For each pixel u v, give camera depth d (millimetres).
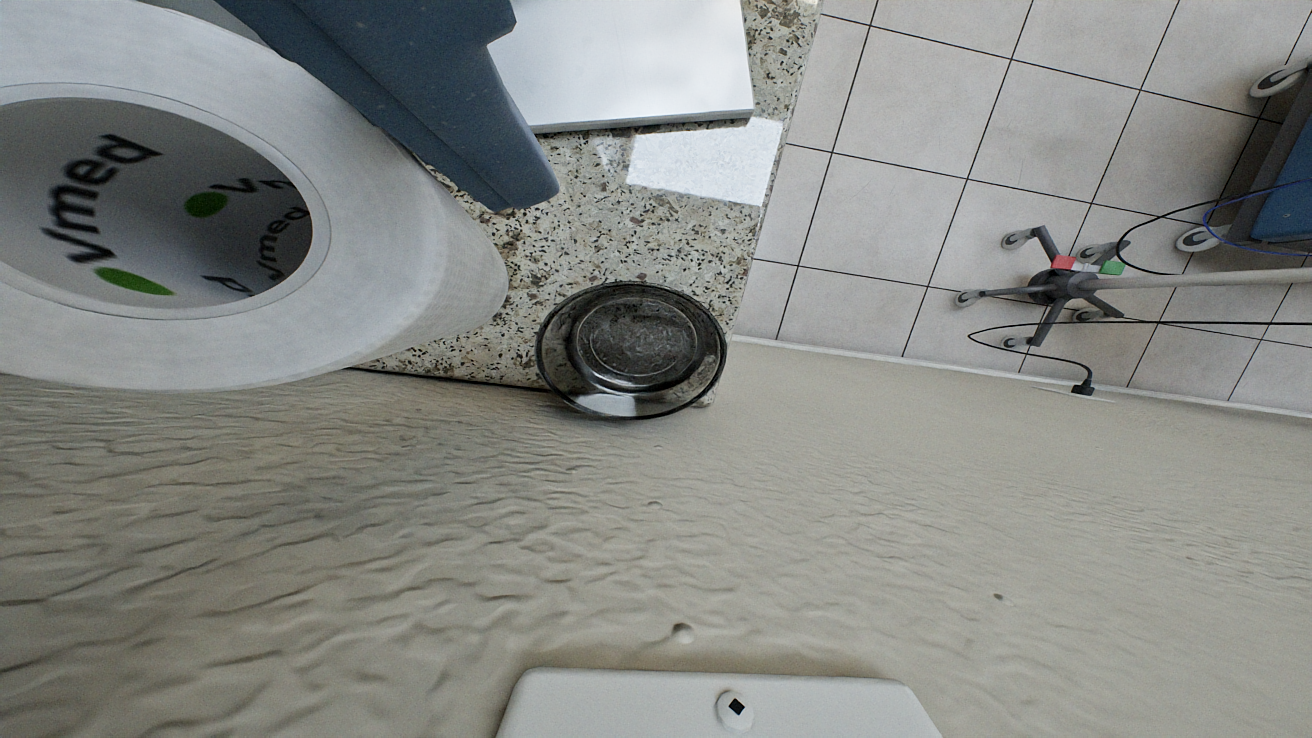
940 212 1148
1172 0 1075
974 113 1096
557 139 215
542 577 91
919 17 1031
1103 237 1208
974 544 134
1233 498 233
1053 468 243
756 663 76
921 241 1162
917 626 92
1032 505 177
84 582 73
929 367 1081
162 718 54
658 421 225
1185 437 451
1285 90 1156
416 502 113
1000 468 227
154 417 143
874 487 172
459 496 119
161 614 69
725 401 301
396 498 114
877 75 1053
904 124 1086
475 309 71
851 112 1068
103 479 104
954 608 100
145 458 116
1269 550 164
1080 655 90
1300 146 1000
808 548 118
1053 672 84
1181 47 1104
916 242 1162
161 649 63
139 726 53
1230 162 1190
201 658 63
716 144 222
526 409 213
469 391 232
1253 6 1097
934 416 361
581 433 188
